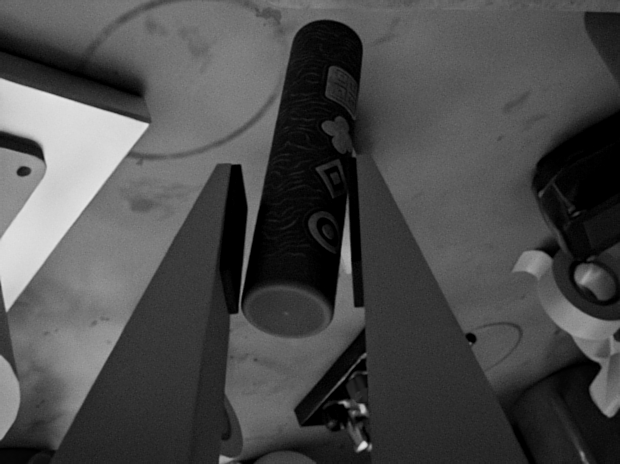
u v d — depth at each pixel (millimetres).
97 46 302
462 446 128
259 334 487
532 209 481
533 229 499
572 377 677
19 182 311
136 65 314
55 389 462
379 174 184
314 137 197
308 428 606
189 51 318
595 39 365
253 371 517
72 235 373
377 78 362
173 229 393
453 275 508
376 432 131
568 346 651
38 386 455
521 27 366
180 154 358
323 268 176
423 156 412
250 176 383
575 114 426
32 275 361
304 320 178
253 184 387
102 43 302
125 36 303
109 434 134
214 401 154
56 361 442
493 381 653
